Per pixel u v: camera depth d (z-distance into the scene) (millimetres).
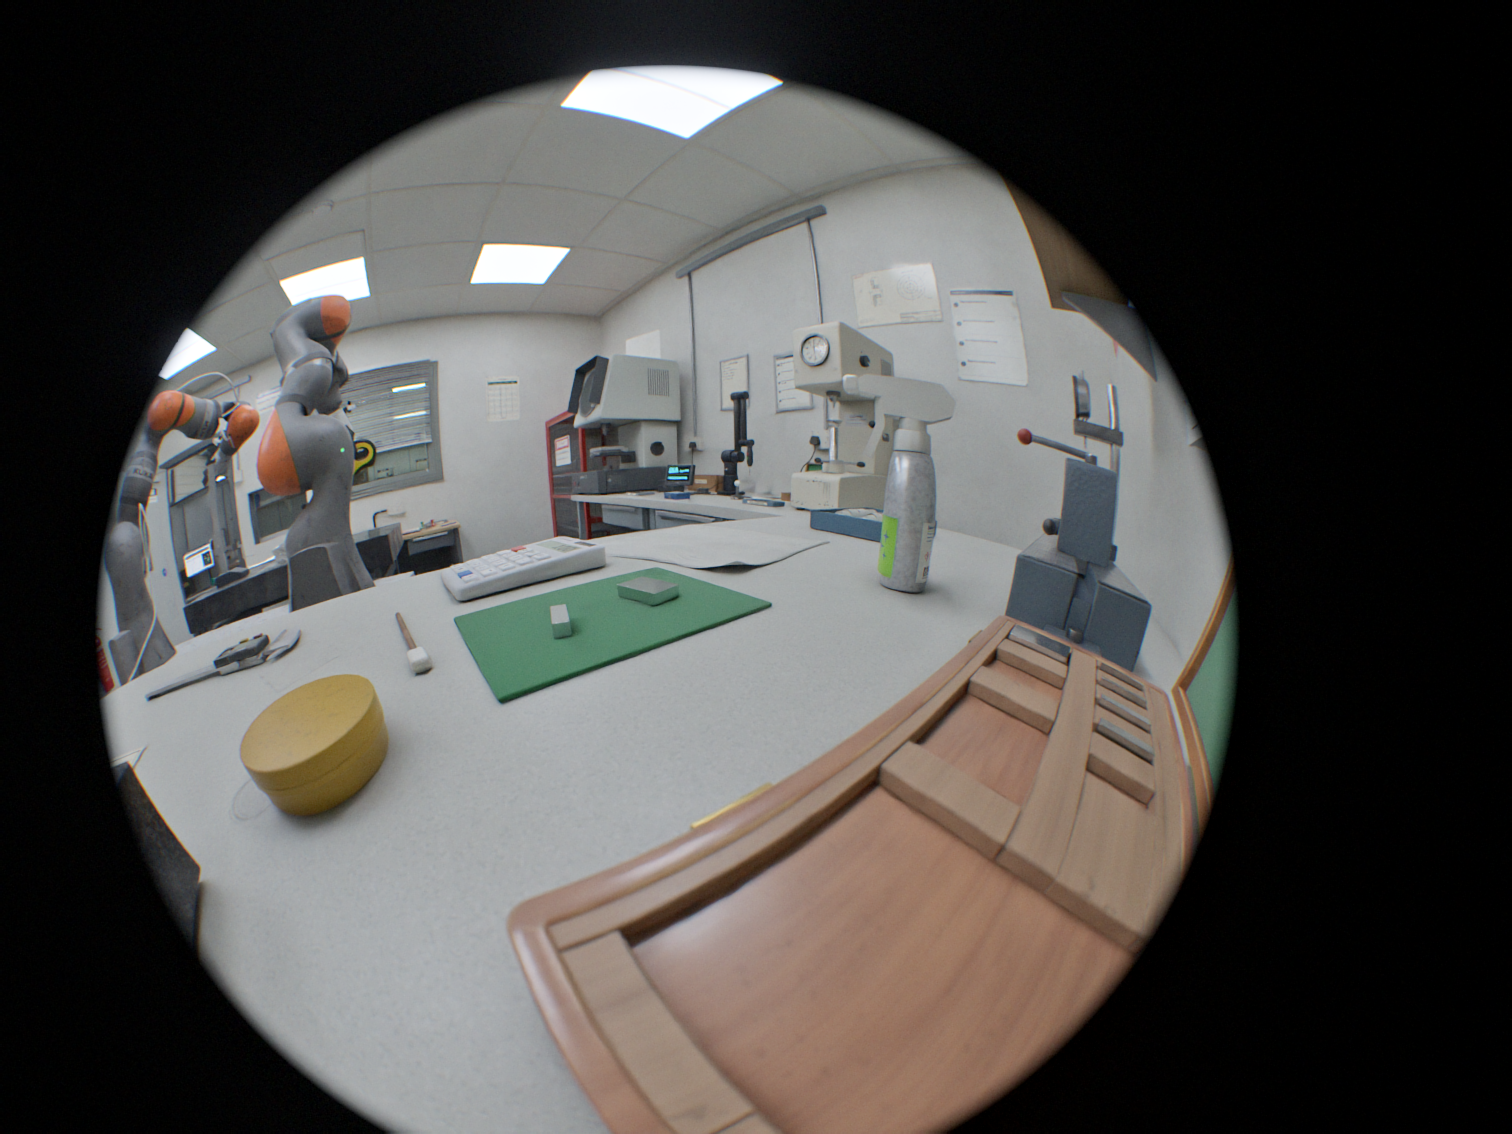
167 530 1110
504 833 96
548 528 3396
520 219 1126
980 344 820
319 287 935
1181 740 65
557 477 3242
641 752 131
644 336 2033
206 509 2165
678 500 1622
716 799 110
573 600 271
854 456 1277
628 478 2230
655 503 1689
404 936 60
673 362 2089
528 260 1599
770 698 158
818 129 422
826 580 312
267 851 66
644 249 1666
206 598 617
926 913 50
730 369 1897
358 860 77
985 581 322
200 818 61
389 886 73
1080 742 72
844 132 394
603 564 363
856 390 262
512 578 309
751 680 172
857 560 381
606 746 134
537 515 3295
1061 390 636
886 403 250
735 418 1742
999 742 90
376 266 1064
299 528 532
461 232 1085
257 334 938
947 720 104
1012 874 51
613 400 1993
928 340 990
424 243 1056
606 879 61
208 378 894
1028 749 84
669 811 106
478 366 2490
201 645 503
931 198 547
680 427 2434
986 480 1039
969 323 809
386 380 2104
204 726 113
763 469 1972
